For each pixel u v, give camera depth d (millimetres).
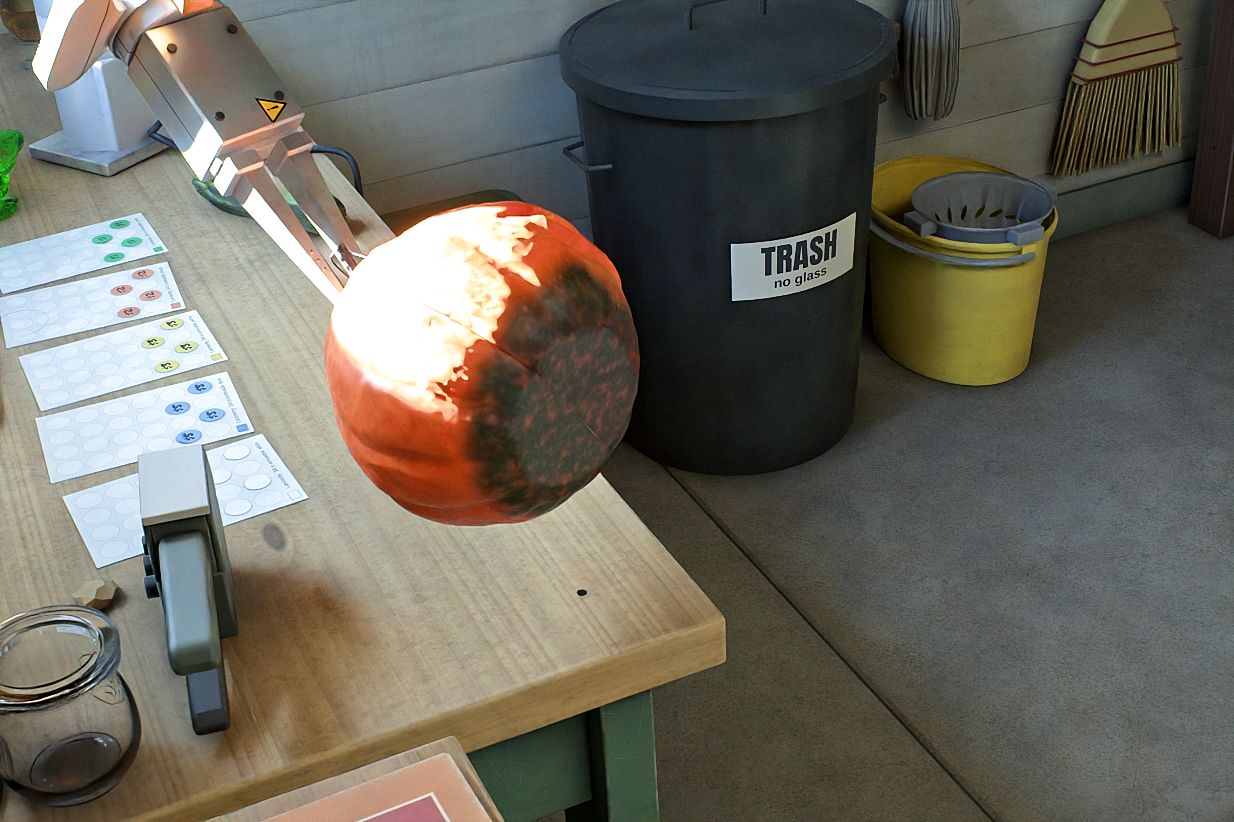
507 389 898
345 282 1481
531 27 2518
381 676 1022
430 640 1049
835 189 2330
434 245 922
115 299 1477
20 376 1369
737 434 2502
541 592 1084
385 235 1559
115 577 1124
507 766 1107
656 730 2075
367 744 975
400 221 2517
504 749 1099
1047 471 2508
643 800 1141
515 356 900
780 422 2502
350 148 2483
